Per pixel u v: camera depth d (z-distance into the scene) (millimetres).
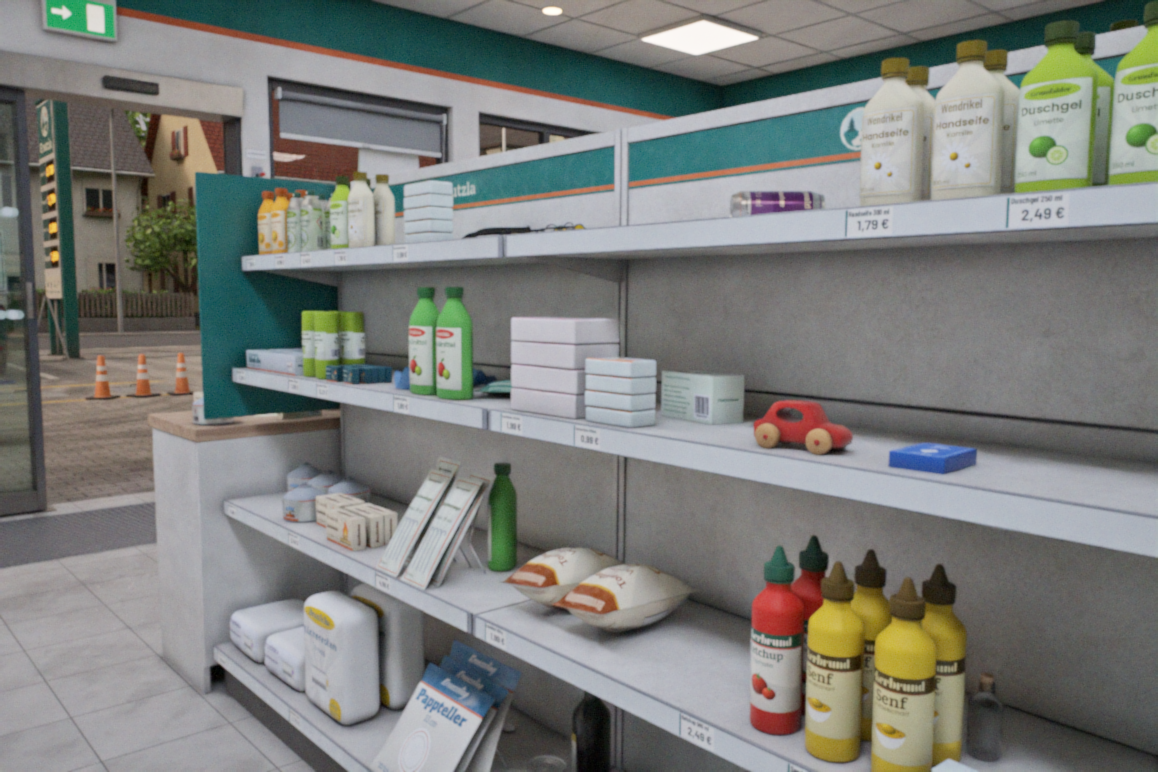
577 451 1903
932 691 1028
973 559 1276
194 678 2576
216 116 5061
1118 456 1129
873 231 1046
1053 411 1183
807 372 1464
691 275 1637
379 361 2513
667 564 1726
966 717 1218
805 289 1457
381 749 1865
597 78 6804
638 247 1332
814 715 1102
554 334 1486
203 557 2477
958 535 1290
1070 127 915
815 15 5812
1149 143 862
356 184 2045
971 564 1278
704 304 1618
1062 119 919
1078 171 916
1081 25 5604
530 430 1495
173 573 2664
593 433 1379
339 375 2084
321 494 2281
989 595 1262
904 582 1038
